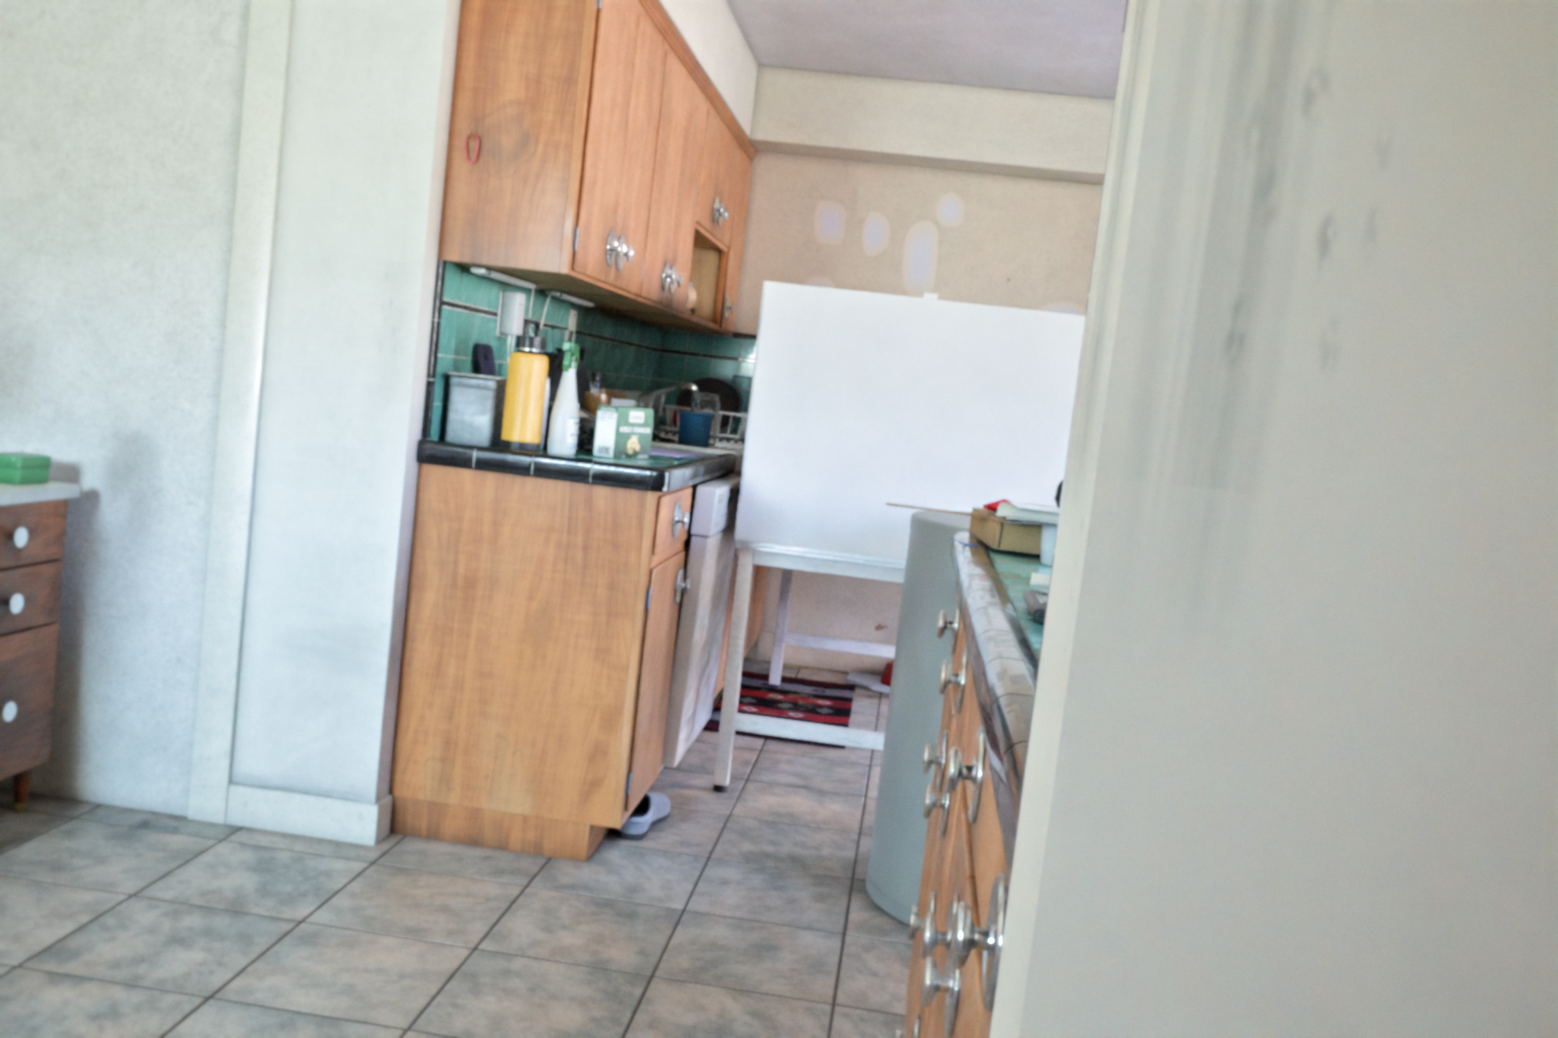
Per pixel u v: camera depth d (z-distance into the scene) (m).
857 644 5.168
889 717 3.135
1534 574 0.568
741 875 3.189
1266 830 0.587
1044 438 3.639
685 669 3.581
